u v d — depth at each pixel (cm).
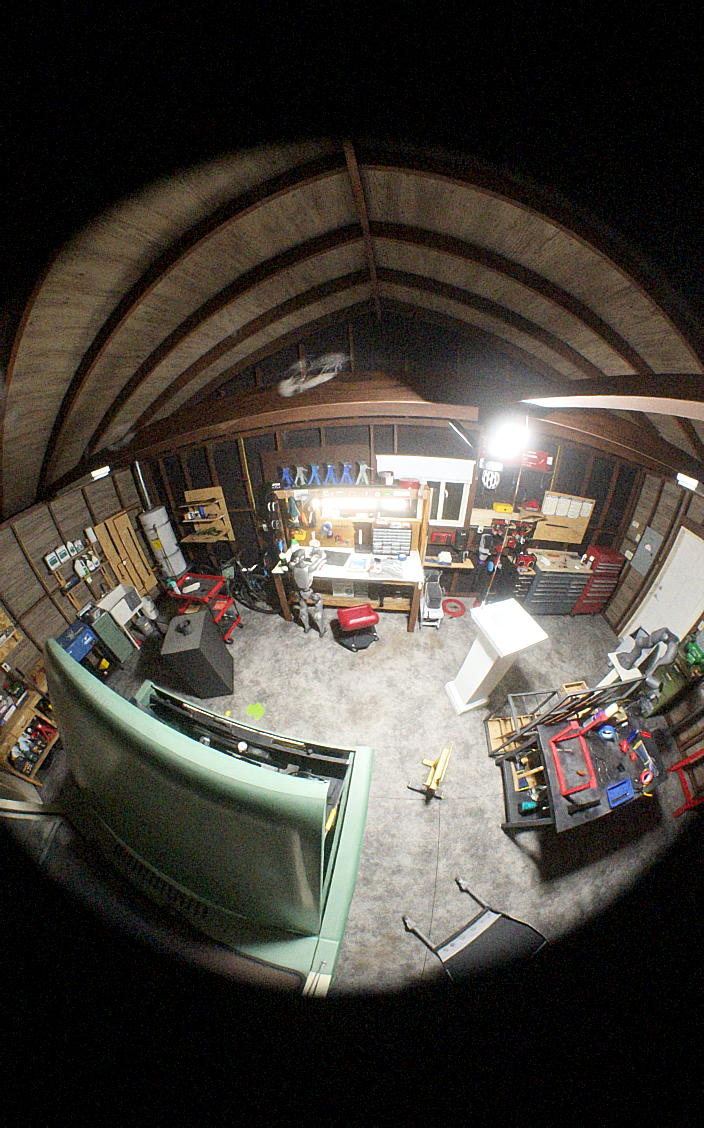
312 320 175.6
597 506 237.6
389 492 258.9
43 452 106.3
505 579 312.0
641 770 48.1
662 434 97.1
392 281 108.3
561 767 80.5
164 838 32.6
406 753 178.3
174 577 372.3
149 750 37.1
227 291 86.4
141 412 193.4
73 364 61.6
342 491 267.7
